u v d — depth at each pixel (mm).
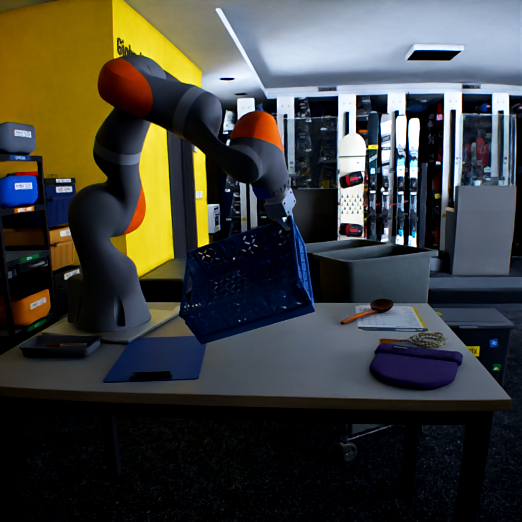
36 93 3324
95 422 2479
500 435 2213
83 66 3252
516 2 3220
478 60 5973
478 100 8317
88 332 1483
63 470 2048
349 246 2537
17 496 1259
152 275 3702
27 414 2564
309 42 5279
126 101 1209
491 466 1970
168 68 4472
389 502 1796
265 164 1175
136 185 1463
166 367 1216
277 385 1100
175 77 4705
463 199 5583
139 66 1230
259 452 2173
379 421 1070
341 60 6145
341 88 7896
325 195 5755
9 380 1158
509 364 3059
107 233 1478
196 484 1951
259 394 1057
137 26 3644
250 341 1401
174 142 5034
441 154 7086
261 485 1935
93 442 2284
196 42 4563
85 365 1251
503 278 3278
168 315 1646
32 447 2229
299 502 1823
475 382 1082
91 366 1244
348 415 1076
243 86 6865
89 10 3176
